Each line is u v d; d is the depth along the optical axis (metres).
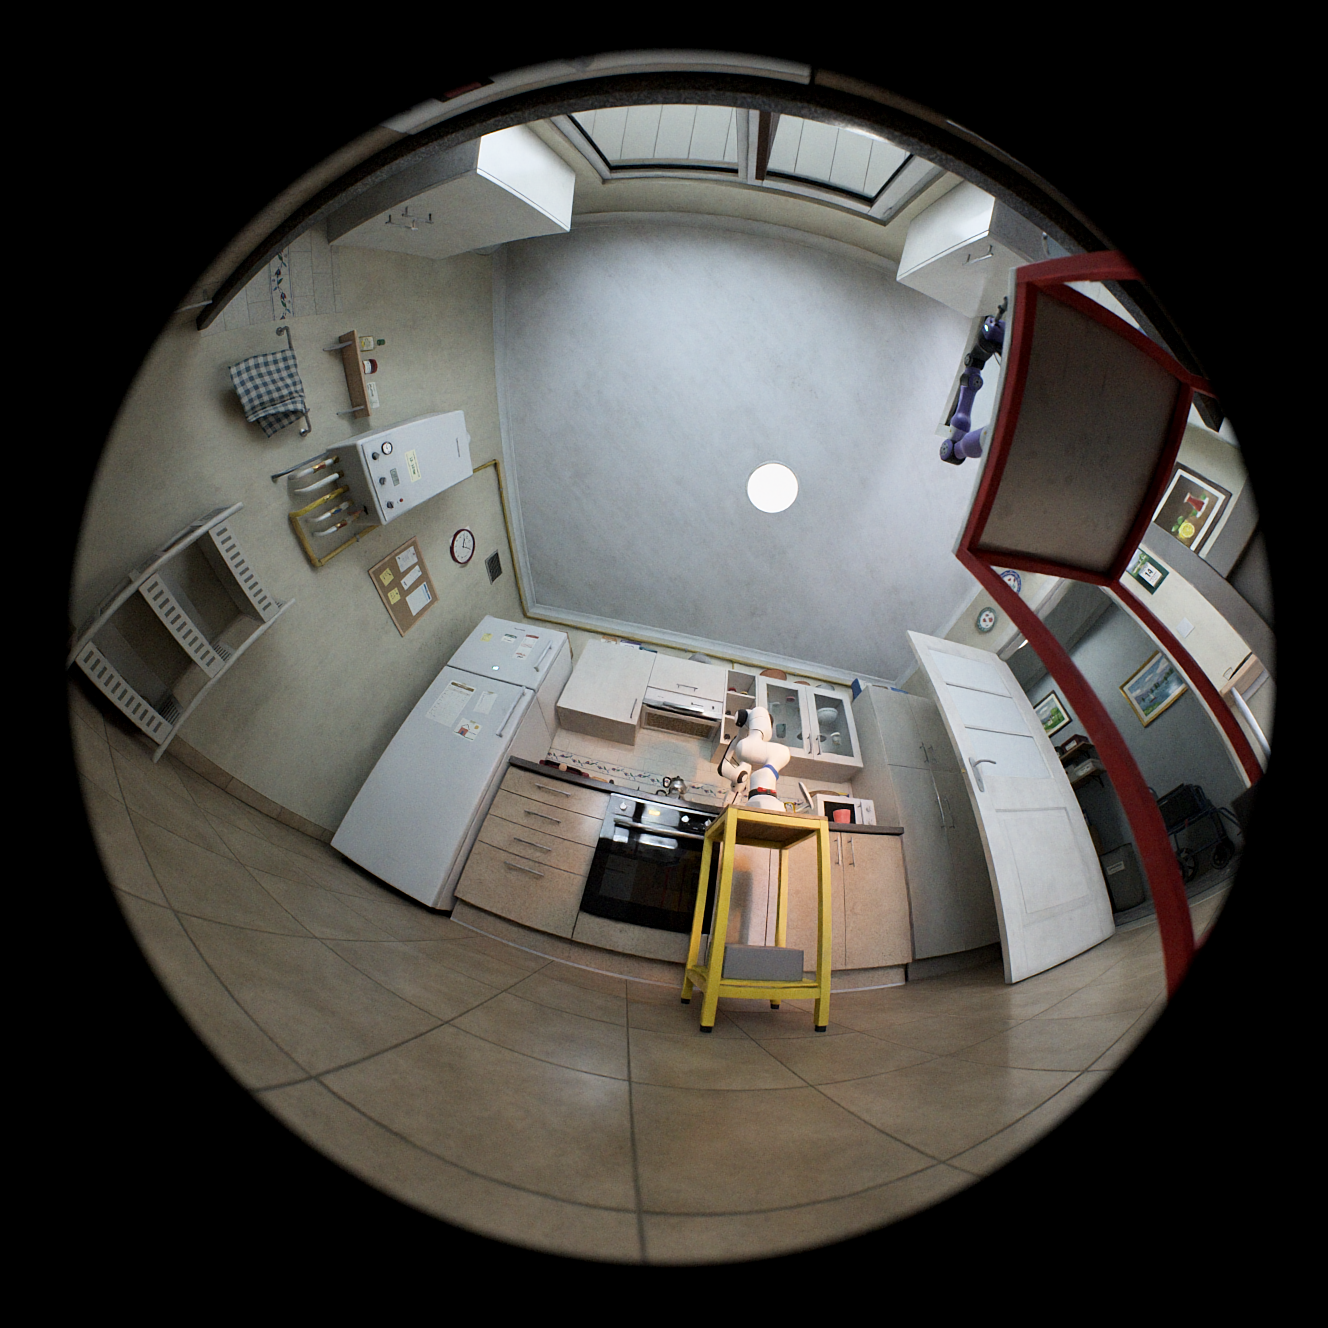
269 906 0.278
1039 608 1.555
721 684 2.550
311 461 0.769
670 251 1.113
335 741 1.225
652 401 1.829
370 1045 0.154
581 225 0.992
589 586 3.063
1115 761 0.141
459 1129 0.098
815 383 1.560
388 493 1.062
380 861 1.031
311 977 0.200
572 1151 0.116
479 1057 0.243
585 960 1.083
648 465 2.164
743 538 2.456
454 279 0.971
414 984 0.373
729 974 0.713
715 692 2.486
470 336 1.321
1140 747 1.219
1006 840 0.962
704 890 1.110
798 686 2.638
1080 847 0.843
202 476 0.374
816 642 3.057
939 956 1.129
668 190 0.703
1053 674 0.236
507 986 0.583
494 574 2.540
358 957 0.347
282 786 0.888
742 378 1.635
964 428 0.540
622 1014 0.612
